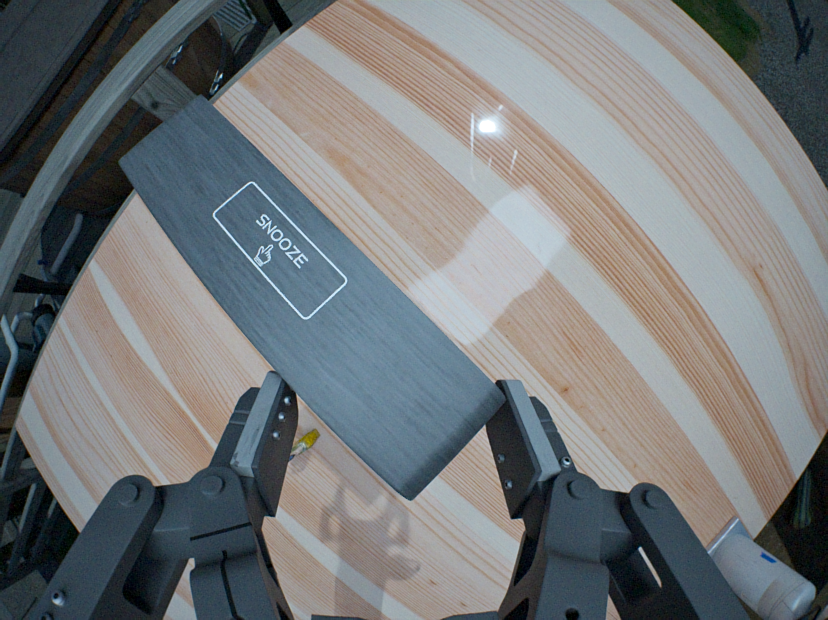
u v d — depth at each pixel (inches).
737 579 13.44
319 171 18.61
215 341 18.81
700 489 17.29
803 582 9.27
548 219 18.00
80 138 17.58
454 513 18.07
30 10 22.35
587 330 17.84
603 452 17.71
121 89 17.46
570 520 2.41
